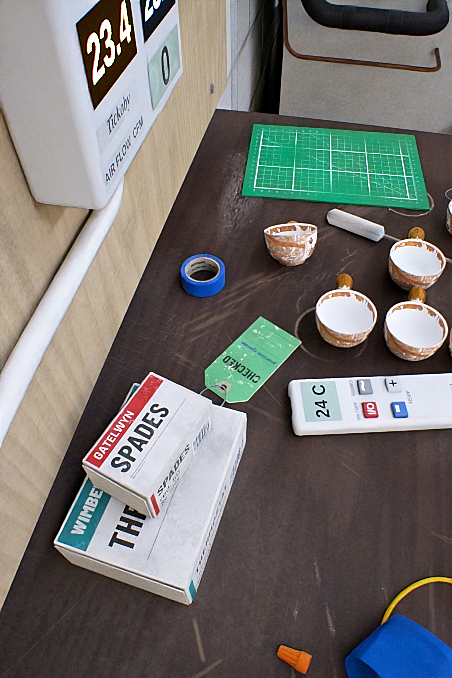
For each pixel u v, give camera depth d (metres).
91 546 0.345
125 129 0.287
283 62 1.216
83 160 0.253
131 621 0.360
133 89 0.287
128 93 0.281
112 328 0.443
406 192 0.660
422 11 1.067
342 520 0.405
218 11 0.624
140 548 0.344
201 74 0.595
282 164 0.698
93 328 0.402
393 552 0.389
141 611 0.365
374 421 0.440
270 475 0.429
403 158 0.708
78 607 0.366
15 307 0.286
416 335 0.510
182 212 0.640
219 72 0.684
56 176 0.265
